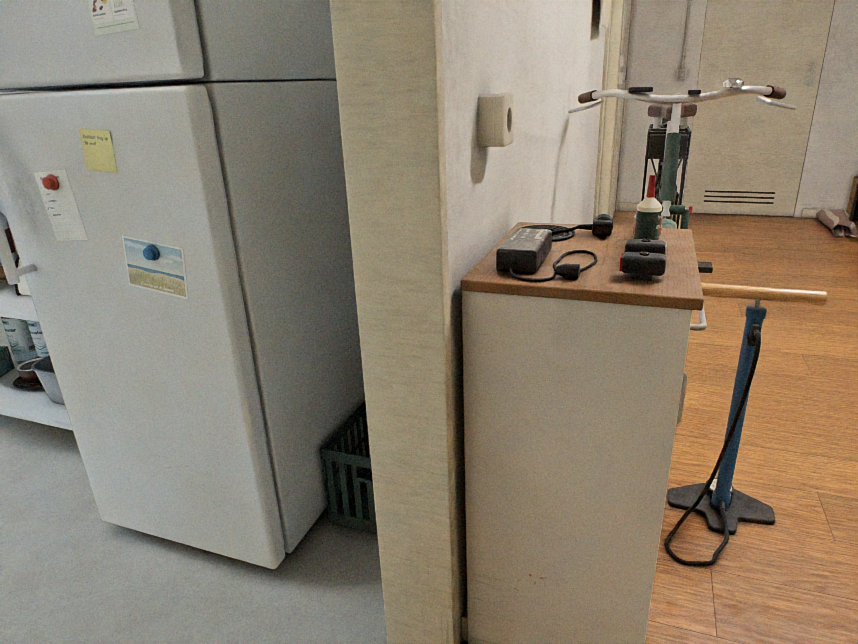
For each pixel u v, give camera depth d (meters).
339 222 1.484
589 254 1.004
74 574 1.429
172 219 1.081
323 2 1.316
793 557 1.396
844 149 4.340
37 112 1.100
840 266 3.433
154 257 1.121
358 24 0.748
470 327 0.932
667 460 0.898
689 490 1.612
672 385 0.852
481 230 1.053
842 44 4.119
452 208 0.887
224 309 1.119
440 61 0.746
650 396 0.870
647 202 0.986
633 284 0.852
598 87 2.732
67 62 1.033
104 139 1.067
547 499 1.002
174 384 1.245
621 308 0.836
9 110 1.123
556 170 1.794
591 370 0.887
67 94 1.061
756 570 1.364
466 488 1.054
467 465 1.035
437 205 0.801
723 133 4.575
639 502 0.942
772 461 1.743
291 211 1.281
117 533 1.558
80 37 1.004
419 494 1.005
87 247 1.185
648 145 2.427
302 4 1.242
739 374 1.402
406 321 0.887
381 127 0.788
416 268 0.848
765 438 1.854
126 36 0.972
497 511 1.049
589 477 0.957
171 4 0.924
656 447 0.897
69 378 1.364
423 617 1.117
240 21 1.067
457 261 0.937
